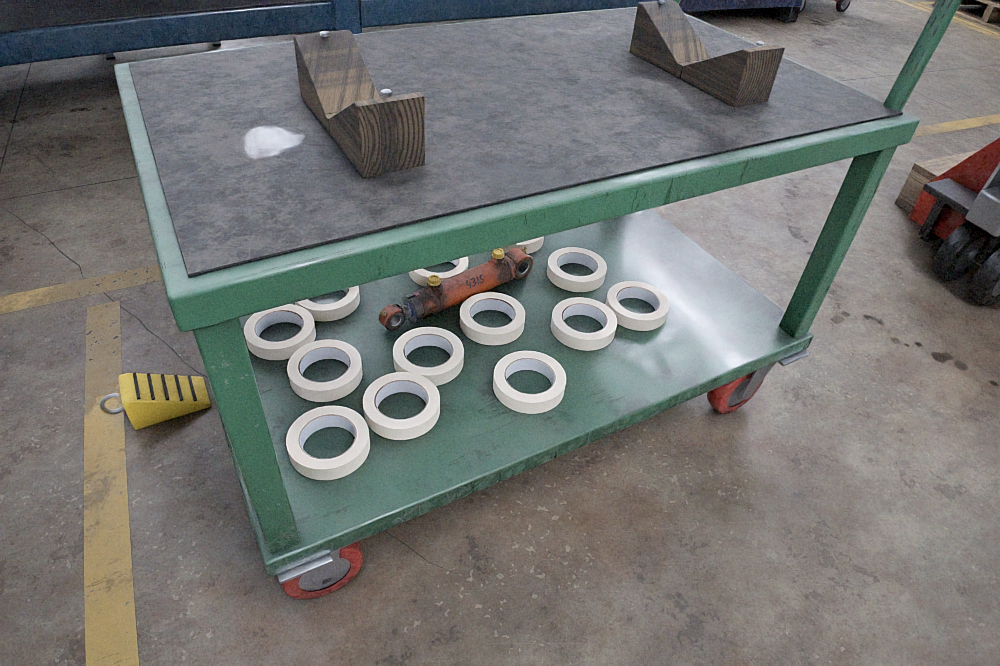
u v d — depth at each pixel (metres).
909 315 1.561
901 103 0.890
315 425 0.928
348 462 0.867
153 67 0.852
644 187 0.691
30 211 1.686
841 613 0.974
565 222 0.665
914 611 0.980
